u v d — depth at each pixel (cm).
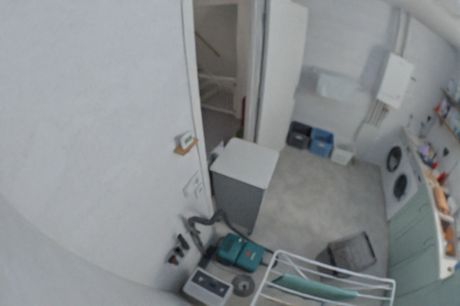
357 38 157.8
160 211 81.1
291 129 298.0
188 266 142.3
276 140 240.0
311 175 241.1
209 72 424.4
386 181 209.6
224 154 145.2
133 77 45.3
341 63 193.9
